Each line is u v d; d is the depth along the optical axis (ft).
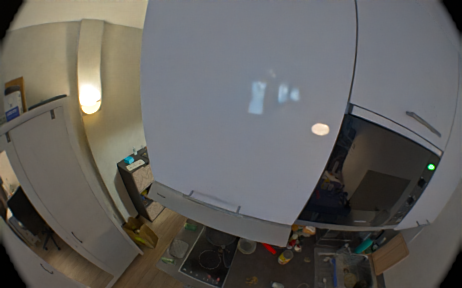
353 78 0.707
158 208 5.939
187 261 2.241
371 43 0.526
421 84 0.387
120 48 3.294
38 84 0.951
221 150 1.260
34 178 0.695
